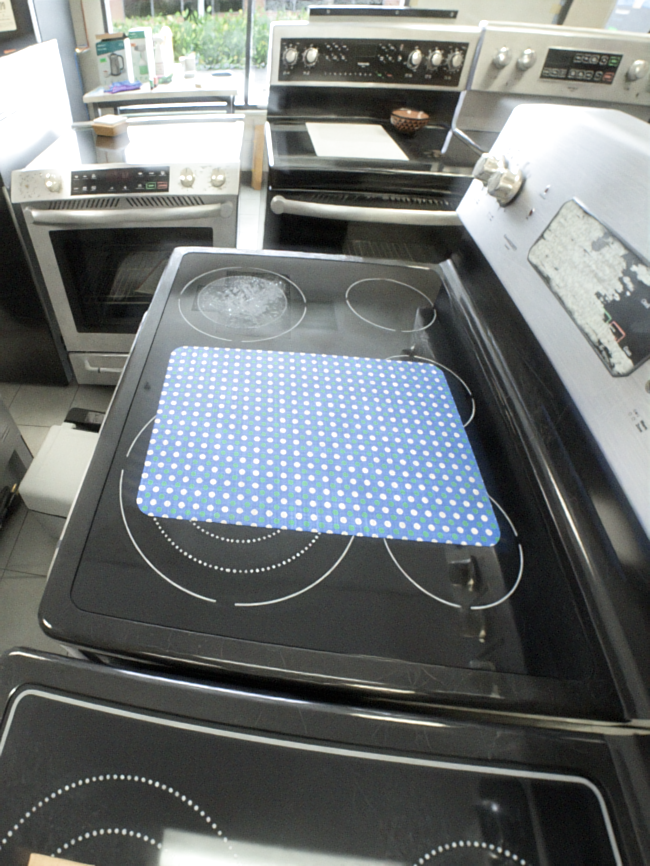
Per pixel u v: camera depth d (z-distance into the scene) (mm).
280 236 1258
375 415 504
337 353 581
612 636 323
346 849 261
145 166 1119
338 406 516
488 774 279
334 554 398
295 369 562
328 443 480
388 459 462
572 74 1157
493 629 343
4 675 343
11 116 1206
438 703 319
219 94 2487
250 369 566
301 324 626
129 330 1586
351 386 537
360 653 341
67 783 295
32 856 264
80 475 1237
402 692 320
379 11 1193
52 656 353
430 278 701
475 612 353
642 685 292
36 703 330
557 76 1168
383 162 1104
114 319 1586
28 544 1441
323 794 282
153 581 392
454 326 612
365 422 497
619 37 1088
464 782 278
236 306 664
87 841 272
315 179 1108
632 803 255
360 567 388
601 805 259
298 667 337
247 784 290
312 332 613
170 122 1482
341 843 264
